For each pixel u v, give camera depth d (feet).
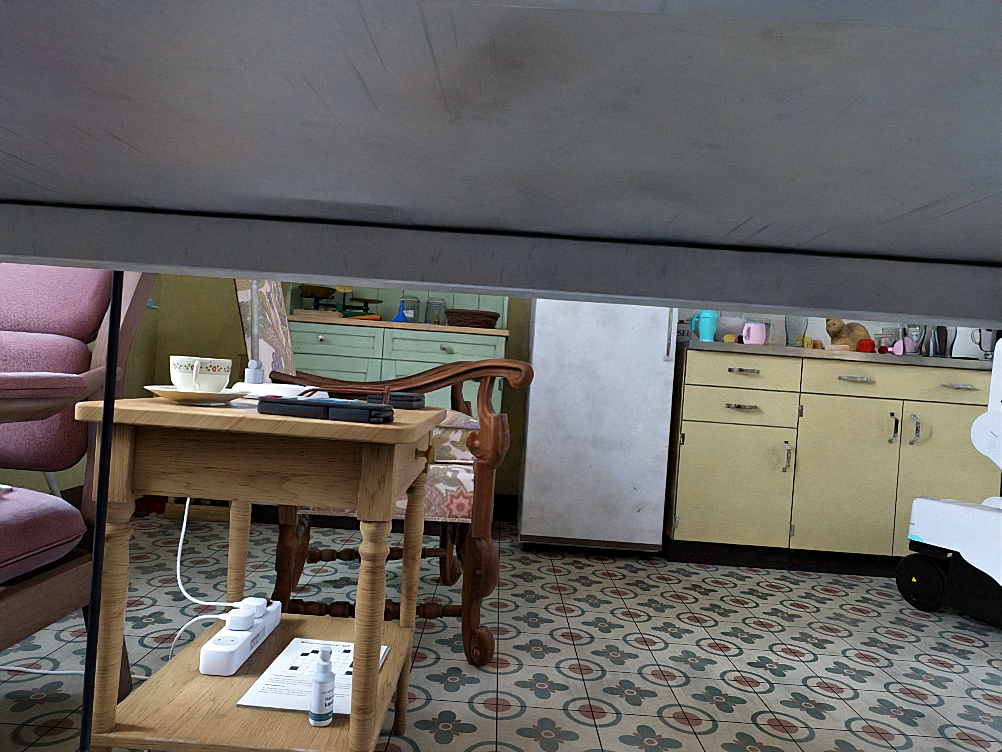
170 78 0.737
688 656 5.558
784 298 1.365
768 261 1.366
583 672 5.107
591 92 0.696
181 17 0.602
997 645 6.347
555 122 0.784
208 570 6.895
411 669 4.948
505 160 0.934
